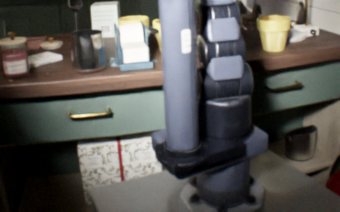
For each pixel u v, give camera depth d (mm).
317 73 1122
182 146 533
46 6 3752
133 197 716
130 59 972
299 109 1438
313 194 669
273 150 1362
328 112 1271
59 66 1039
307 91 1123
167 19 513
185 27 512
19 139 961
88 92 928
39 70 1005
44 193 1147
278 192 693
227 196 600
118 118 1009
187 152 530
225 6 622
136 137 1119
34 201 1099
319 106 1330
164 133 634
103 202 700
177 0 505
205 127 599
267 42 1073
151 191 736
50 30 3787
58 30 3796
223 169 593
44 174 1261
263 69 1018
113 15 1390
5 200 992
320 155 1280
